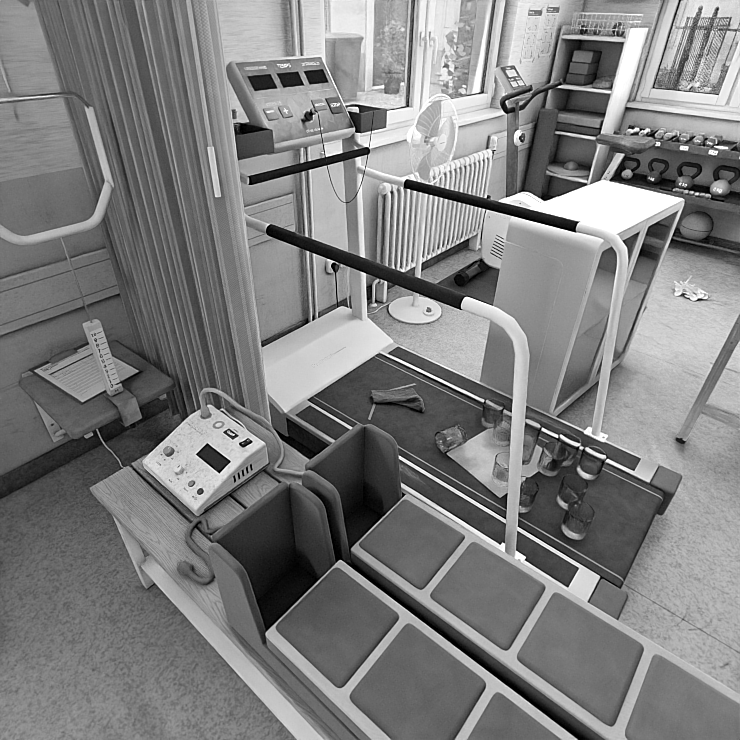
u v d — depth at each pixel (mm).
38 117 1544
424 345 2837
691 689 845
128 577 1665
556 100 4126
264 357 2258
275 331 2719
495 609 962
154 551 1225
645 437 2266
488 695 845
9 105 1479
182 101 1159
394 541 1090
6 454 1871
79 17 1250
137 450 2131
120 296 1970
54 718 1336
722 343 2925
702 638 1545
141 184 1425
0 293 1633
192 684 1409
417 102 2989
